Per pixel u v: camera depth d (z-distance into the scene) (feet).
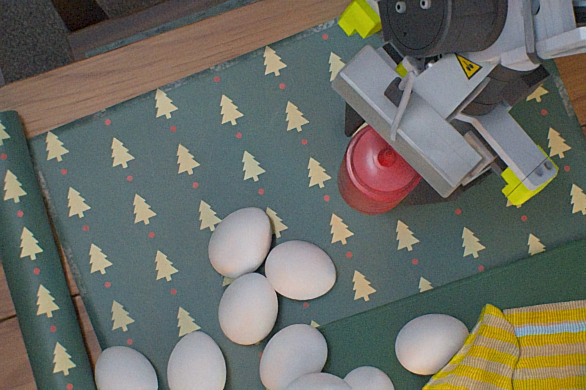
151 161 4.011
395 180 3.443
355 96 2.887
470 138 3.262
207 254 3.995
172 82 4.024
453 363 3.828
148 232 3.998
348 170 3.494
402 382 3.964
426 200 3.404
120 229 4.000
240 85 4.024
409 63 3.248
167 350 3.979
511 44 2.953
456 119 3.283
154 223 4.000
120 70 4.028
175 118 4.018
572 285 3.981
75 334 3.884
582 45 2.863
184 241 3.997
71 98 4.023
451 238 3.998
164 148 4.013
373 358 3.968
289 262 3.842
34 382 3.975
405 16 2.957
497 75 3.150
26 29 6.519
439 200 3.368
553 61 4.028
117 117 4.019
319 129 4.017
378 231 3.998
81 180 4.008
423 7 2.901
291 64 4.028
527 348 3.960
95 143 4.014
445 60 2.999
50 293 3.864
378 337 3.972
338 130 4.016
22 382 3.975
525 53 2.909
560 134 4.015
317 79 4.025
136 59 4.030
